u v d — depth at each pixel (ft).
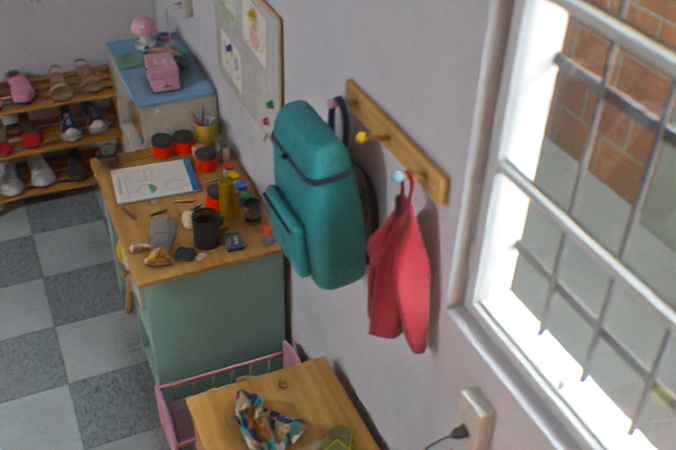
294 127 5.551
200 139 9.390
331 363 7.834
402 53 4.992
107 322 9.870
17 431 8.546
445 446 5.774
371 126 5.514
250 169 8.942
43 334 9.688
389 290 5.314
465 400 5.048
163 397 8.087
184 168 9.091
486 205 4.657
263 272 8.214
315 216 5.584
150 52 9.996
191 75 9.748
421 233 5.332
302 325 8.465
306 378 7.380
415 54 4.841
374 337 6.586
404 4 4.824
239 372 8.930
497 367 4.862
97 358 9.395
